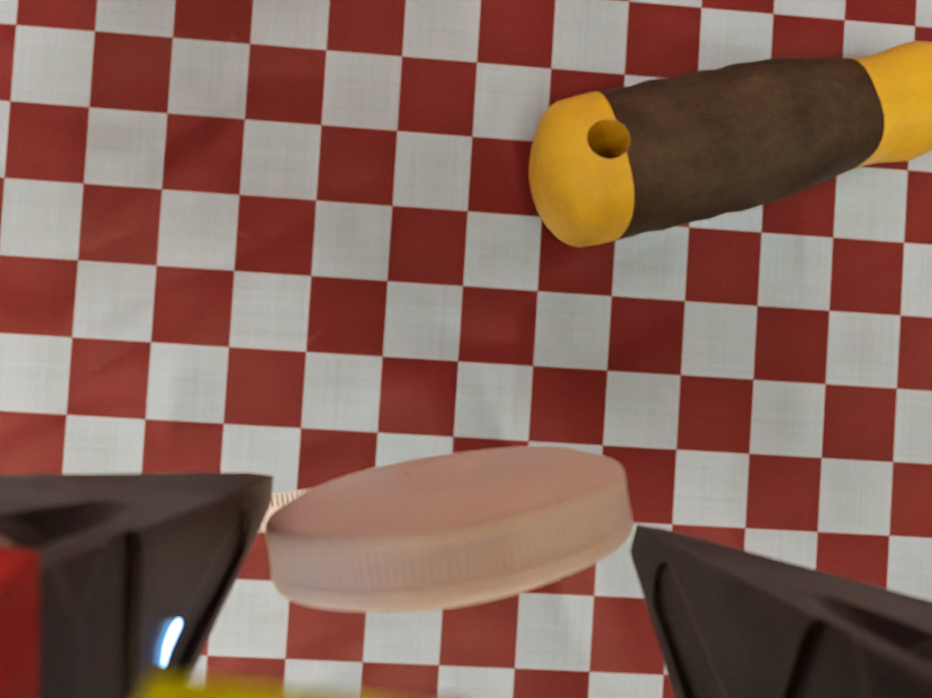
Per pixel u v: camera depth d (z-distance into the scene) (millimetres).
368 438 169
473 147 171
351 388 169
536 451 108
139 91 168
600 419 172
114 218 167
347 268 169
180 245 168
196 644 78
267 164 169
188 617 76
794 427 174
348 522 81
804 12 176
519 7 172
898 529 175
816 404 174
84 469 166
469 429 170
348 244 170
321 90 170
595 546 83
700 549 92
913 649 54
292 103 169
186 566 70
